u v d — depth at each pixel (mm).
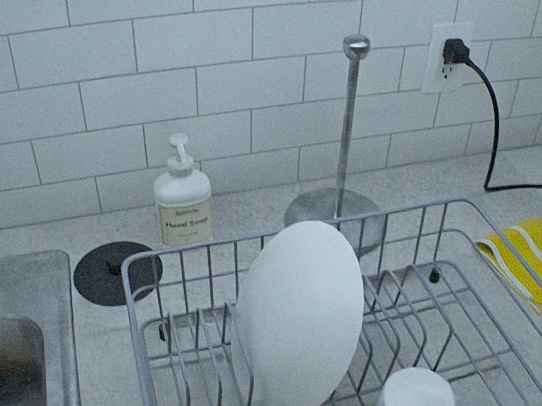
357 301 519
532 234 829
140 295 742
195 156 859
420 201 911
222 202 896
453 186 944
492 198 922
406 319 728
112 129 794
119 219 859
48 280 756
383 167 978
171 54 754
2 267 770
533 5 865
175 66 765
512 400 634
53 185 818
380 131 930
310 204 878
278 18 766
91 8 686
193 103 806
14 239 817
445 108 940
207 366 666
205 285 764
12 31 673
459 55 833
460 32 852
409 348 692
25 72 709
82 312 720
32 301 726
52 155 790
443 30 842
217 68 785
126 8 699
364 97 882
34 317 706
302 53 807
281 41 787
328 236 575
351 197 894
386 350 690
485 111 969
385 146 952
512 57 915
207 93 803
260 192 918
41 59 705
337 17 789
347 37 688
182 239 792
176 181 747
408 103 912
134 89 768
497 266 790
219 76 793
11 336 727
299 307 551
